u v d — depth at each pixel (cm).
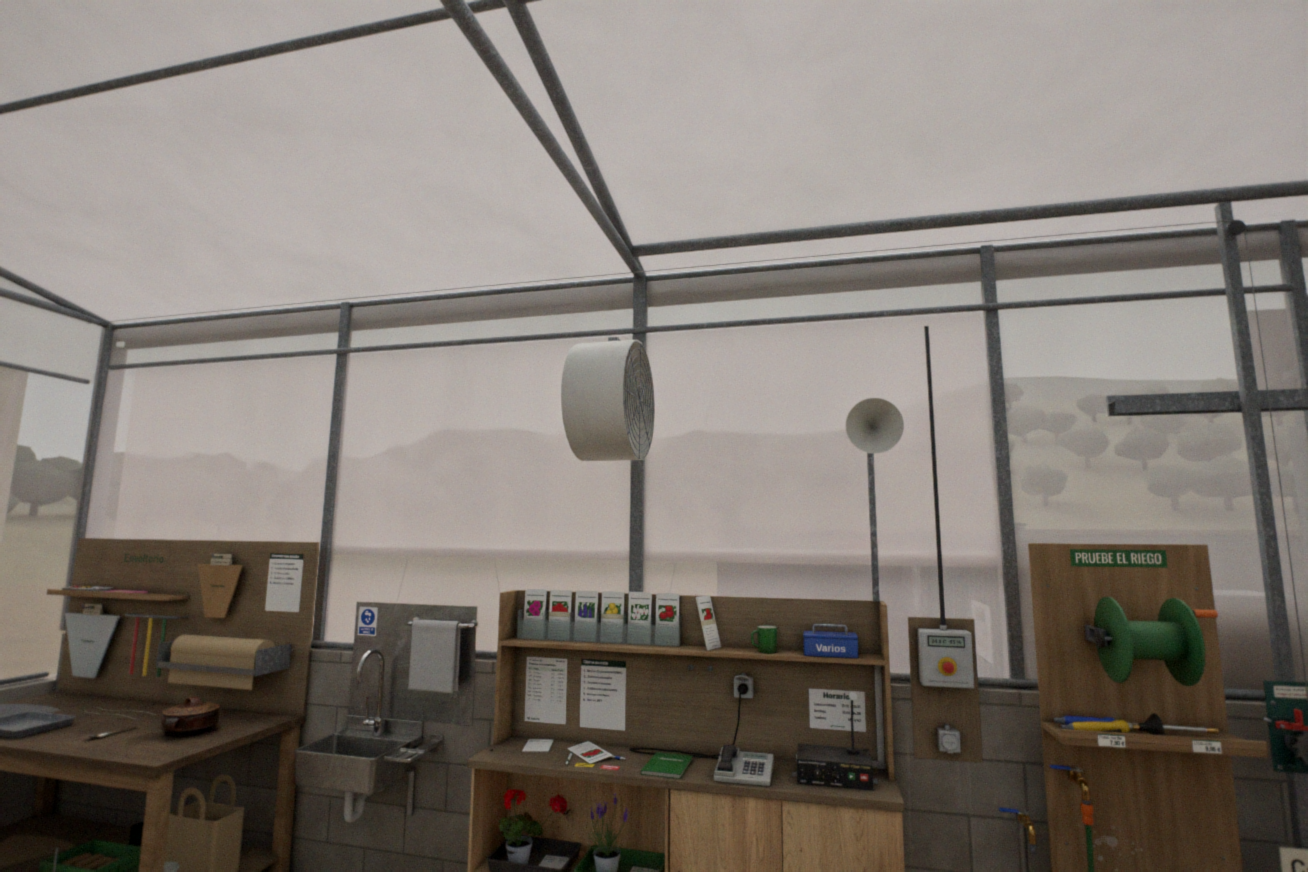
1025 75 198.7
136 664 334.6
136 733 276.2
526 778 278.1
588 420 240.6
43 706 315.2
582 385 240.2
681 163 242.3
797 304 292.8
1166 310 256.9
